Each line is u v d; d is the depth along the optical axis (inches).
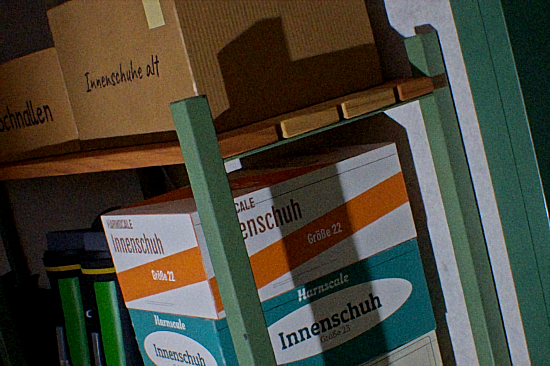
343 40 52.89
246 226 50.35
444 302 58.15
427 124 53.50
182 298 51.42
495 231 53.73
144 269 53.60
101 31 54.21
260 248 50.75
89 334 66.85
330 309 53.31
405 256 55.87
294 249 51.82
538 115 50.32
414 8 53.78
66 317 67.07
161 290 52.83
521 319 53.78
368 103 50.30
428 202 56.98
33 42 88.30
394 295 55.45
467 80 52.38
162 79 50.60
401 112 56.67
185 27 48.29
